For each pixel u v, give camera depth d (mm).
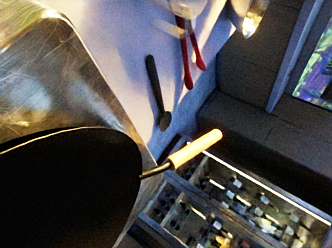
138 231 3562
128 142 331
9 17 186
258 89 3241
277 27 2383
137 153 364
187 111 3395
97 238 435
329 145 3141
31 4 193
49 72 208
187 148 468
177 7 517
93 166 368
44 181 338
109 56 429
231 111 3585
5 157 232
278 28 2385
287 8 2189
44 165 313
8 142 209
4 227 336
